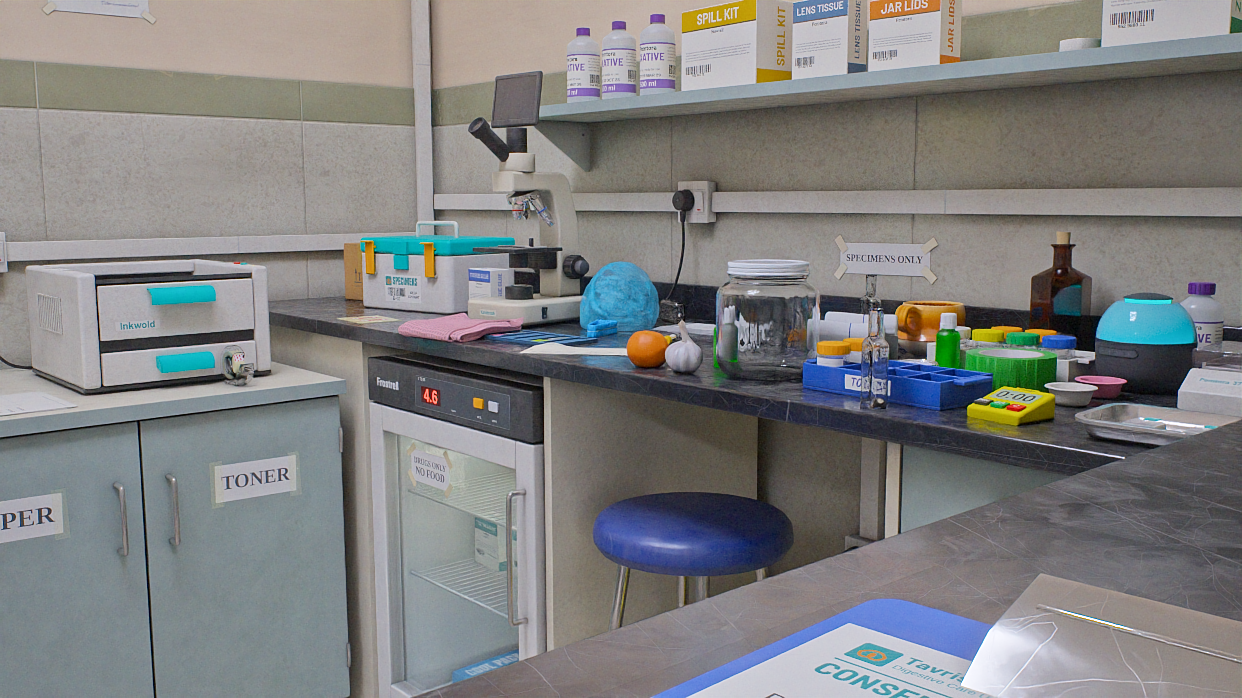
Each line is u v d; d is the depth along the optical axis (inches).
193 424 81.32
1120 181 65.51
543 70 105.34
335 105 112.18
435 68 119.03
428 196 119.34
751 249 87.48
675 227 93.60
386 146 116.34
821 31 74.40
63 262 96.95
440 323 80.87
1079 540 20.46
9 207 93.80
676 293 93.13
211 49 103.81
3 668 74.47
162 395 81.72
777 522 68.46
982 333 62.06
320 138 111.46
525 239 109.37
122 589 79.09
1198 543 20.26
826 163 81.33
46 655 76.17
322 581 89.35
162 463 80.11
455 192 117.83
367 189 115.37
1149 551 19.82
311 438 87.55
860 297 79.51
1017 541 20.42
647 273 96.67
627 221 98.02
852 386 55.55
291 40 108.78
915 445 49.53
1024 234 70.30
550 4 103.71
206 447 82.11
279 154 108.82
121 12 98.30
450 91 116.87
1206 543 20.26
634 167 96.73
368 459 90.46
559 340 76.47
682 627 16.37
